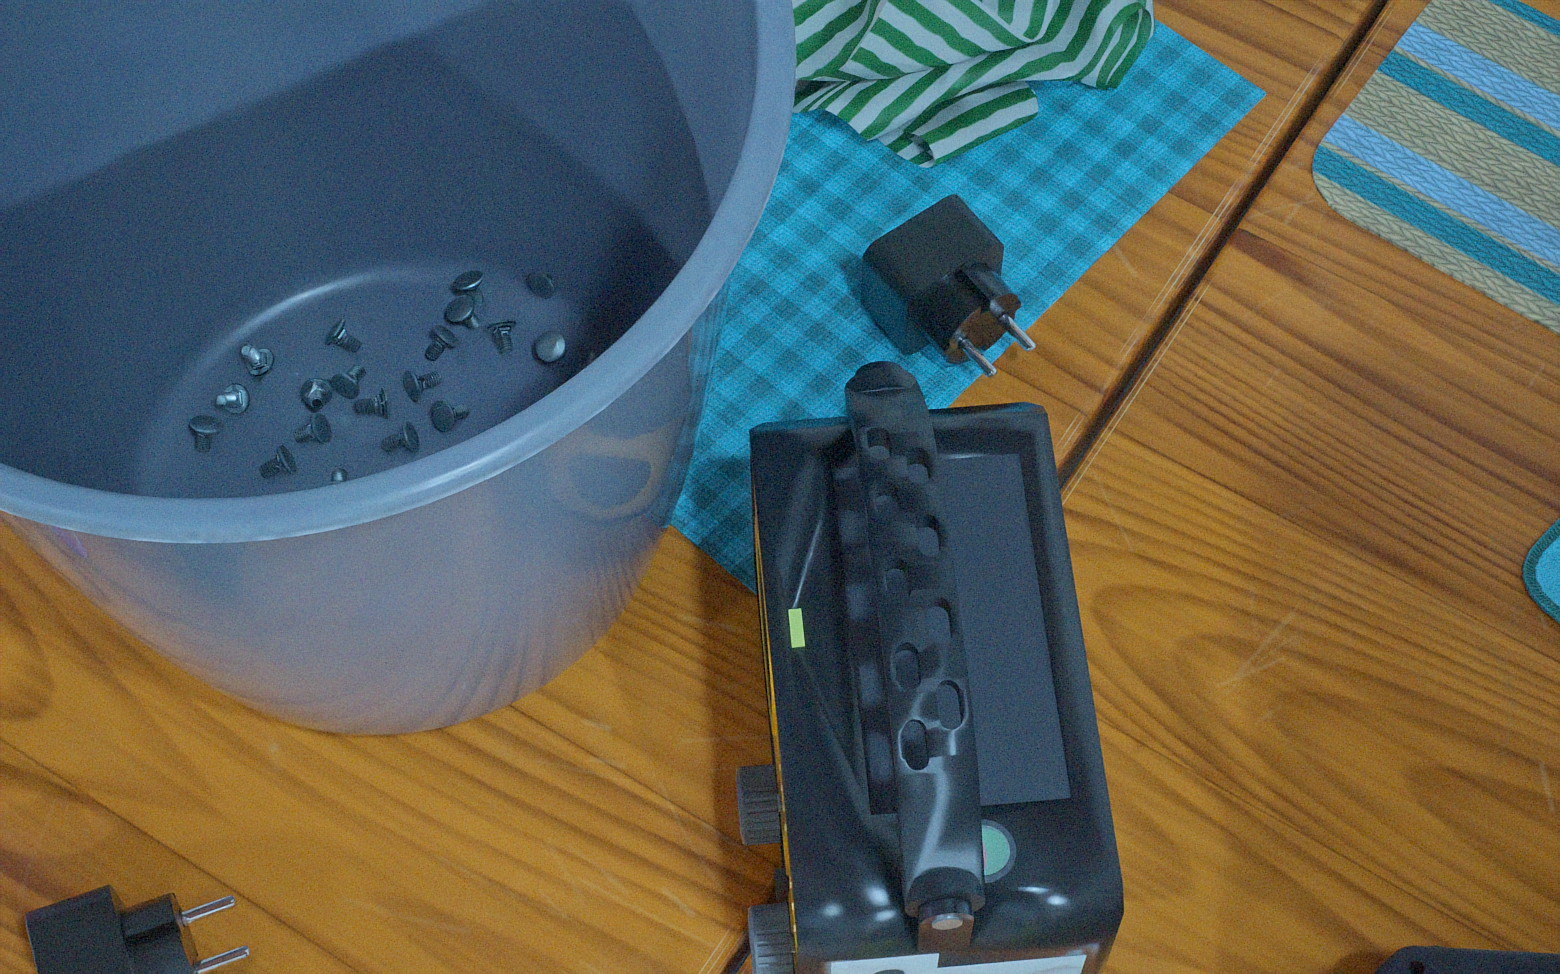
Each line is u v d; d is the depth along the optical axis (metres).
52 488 0.656
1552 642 0.933
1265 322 1.003
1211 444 0.976
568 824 0.901
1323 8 1.080
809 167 1.039
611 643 0.936
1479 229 1.021
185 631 0.776
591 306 0.985
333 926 0.883
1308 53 1.068
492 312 0.998
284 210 0.974
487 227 0.986
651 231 0.920
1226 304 1.007
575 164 0.937
